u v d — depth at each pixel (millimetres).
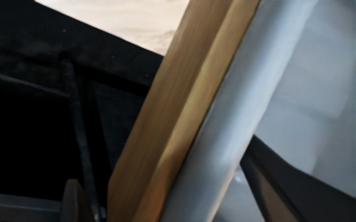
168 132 127
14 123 1854
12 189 1793
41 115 1776
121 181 149
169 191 132
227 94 125
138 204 129
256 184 133
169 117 131
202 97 125
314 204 108
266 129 160
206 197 120
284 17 114
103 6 306
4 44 1541
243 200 164
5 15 1457
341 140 176
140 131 149
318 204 108
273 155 124
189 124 126
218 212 151
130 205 134
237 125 117
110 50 1670
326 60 161
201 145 128
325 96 163
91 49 1645
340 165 176
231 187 161
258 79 116
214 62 123
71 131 1613
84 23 1549
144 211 130
